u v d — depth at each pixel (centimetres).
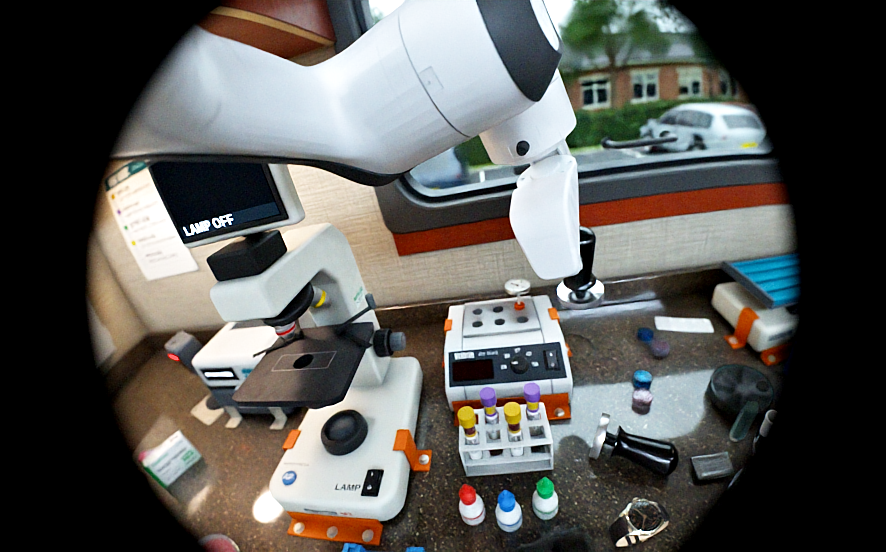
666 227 57.5
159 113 7.5
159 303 80.5
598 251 61.5
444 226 61.1
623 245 60.3
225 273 28.2
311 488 36.8
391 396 48.4
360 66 17.7
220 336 56.4
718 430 36.3
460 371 48.2
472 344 50.1
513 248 62.9
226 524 38.0
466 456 39.7
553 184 27.1
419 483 40.4
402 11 15.8
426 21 14.9
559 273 27.8
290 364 36.7
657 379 46.3
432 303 69.1
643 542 28.2
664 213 55.7
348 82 18.4
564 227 25.0
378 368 49.9
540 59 15.7
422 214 60.2
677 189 53.0
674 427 38.8
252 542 35.5
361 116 19.0
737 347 46.6
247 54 13.5
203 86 10.2
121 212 66.5
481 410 41.7
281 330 33.2
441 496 38.3
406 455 40.1
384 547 33.8
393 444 40.8
